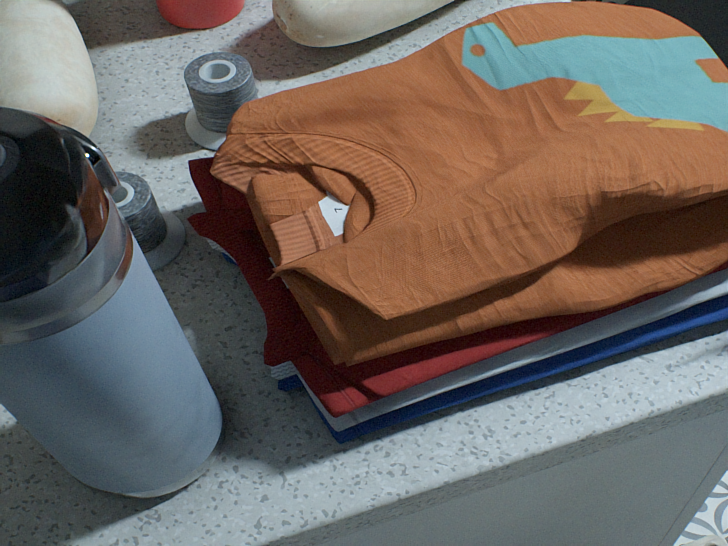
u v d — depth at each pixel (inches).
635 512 30.67
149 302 16.70
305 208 22.08
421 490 21.74
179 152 27.00
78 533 21.57
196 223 23.52
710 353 23.05
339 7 26.65
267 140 22.11
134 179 24.00
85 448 18.88
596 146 20.63
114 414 17.85
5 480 22.29
